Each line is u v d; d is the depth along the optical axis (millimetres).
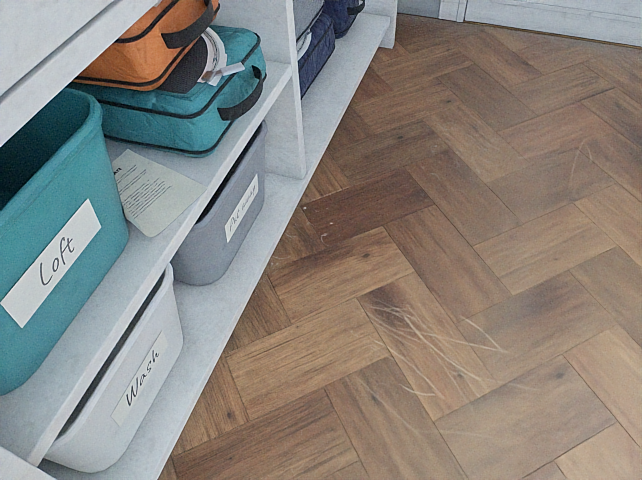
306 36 1016
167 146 595
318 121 1003
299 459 691
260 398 747
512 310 821
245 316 834
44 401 427
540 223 931
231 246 771
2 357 396
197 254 693
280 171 905
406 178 1015
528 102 1151
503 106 1145
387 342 795
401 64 1262
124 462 615
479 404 728
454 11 1362
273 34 698
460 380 752
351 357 781
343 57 1139
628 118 1105
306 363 778
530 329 799
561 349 775
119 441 595
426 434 705
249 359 786
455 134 1092
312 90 1067
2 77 283
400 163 1043
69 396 429
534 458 679
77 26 326
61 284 439
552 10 1272
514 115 1124
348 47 1164
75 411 651
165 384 676
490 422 711
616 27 1252
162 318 608
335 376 763
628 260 872
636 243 894
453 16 1373
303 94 1023
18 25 285
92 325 471
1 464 350
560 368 756
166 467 691
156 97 555
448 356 776
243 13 688
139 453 621
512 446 690
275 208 864
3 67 282
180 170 596
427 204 970
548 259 880
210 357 698
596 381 742
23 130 498
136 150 621
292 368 774
